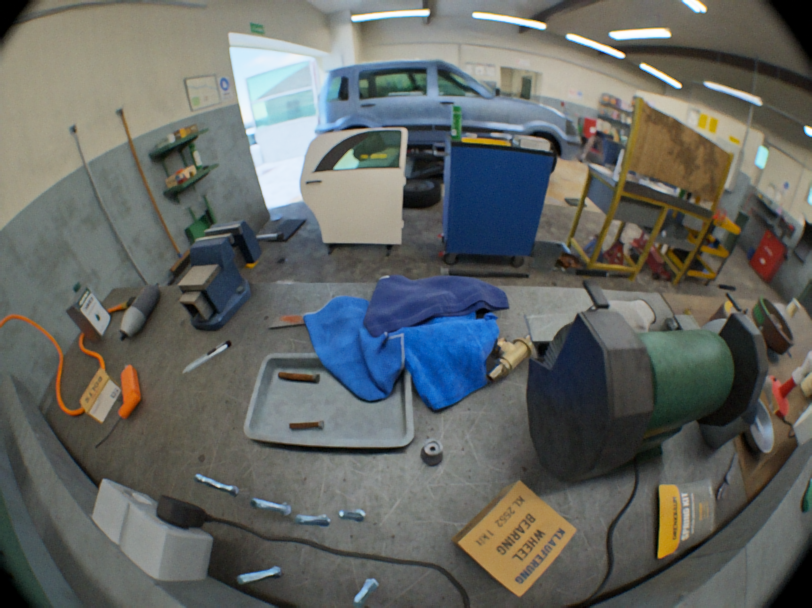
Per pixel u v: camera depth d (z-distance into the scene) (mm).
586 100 4767
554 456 209
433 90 2568
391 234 2218
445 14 3717
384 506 282
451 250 1944
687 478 206
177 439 328
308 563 220
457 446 336
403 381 402
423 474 311
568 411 200
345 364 409
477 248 1909
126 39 497
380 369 400
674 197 1247
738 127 1002
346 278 2057
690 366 160
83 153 606
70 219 662
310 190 2214
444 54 4673
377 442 320
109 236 983
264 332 505
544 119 2581
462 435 347
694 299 492
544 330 299
